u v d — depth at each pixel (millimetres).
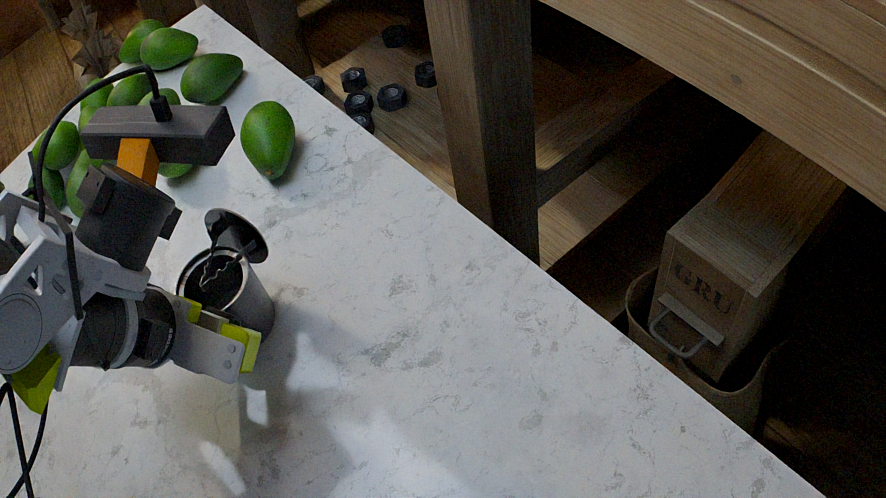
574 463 486
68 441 477
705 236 764
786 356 1548
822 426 1456
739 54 374
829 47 324
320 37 2188
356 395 511
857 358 1545
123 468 469
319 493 470
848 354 1551
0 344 233
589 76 1420
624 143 1313
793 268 809
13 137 2050
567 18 1536
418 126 1338
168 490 463
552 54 1460
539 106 1368
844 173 374
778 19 336
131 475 467
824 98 349
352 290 561
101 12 2512
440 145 1309
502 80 637
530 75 666
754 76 377
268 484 471
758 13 343
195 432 490
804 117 369
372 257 579
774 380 1516
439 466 483
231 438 489
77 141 605
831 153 372
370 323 545
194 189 625
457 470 482
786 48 348
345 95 1395
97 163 595
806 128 374
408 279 567
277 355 528
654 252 1473
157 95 343
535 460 487
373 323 545
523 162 760
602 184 1258
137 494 459
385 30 1468
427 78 1373
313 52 2146
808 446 1432
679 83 943
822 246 1714
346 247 584
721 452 490
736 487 476
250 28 1218
